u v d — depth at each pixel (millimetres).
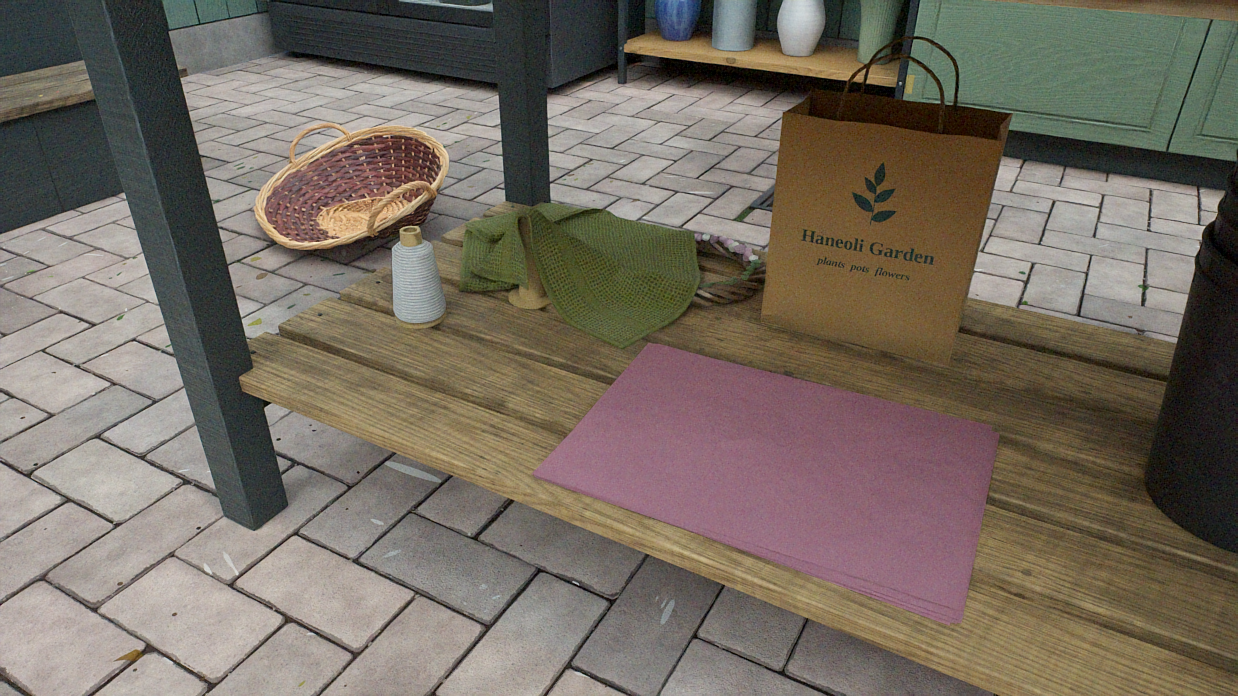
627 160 2381
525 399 989
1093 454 907
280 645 963
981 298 1688
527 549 1095
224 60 3279
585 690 915
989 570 764
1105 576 758
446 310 1170
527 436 928
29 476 1219
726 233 1954
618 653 956
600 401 976
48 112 1947
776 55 2872
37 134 1938
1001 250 1883
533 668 939
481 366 1049
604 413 956
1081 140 2311
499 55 1383
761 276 1213
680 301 1160
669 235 1299
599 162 2368
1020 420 958
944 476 866
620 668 939
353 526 1128
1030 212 2071
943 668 692
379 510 1155
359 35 3130
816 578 754
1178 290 1724
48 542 1101
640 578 1052
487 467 883
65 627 983
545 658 950
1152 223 2019
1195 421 764
